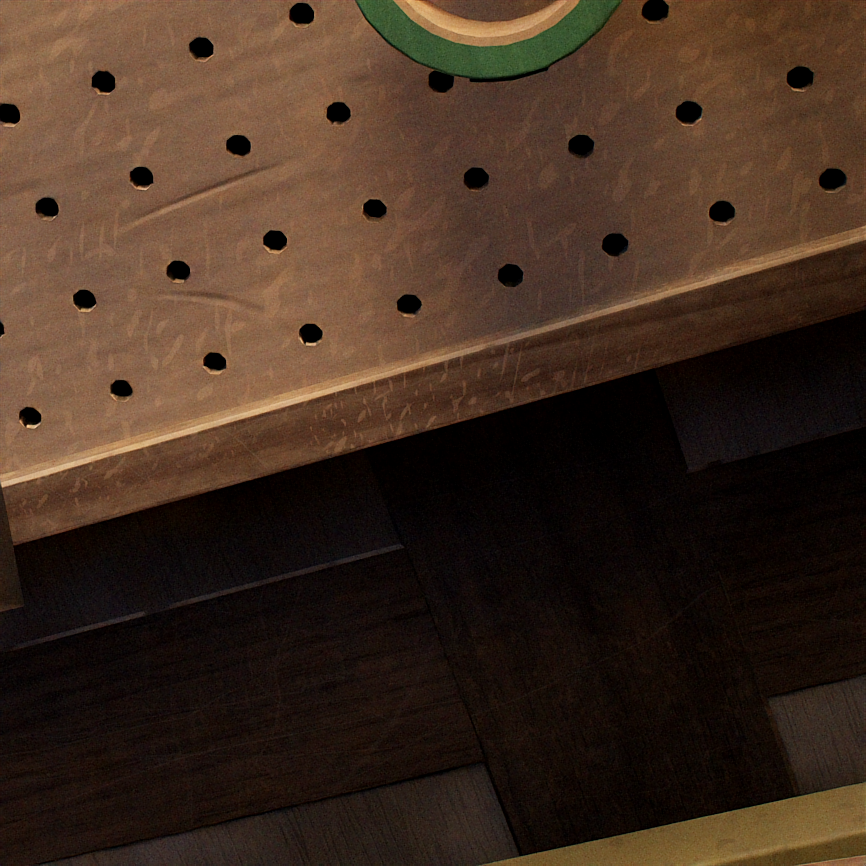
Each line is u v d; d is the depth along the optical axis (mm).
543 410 592
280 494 617
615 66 526
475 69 489
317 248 555
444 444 601
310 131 546
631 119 529
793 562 592
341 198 550
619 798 624
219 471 573
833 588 592
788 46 516
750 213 530
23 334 578
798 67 552
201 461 573
